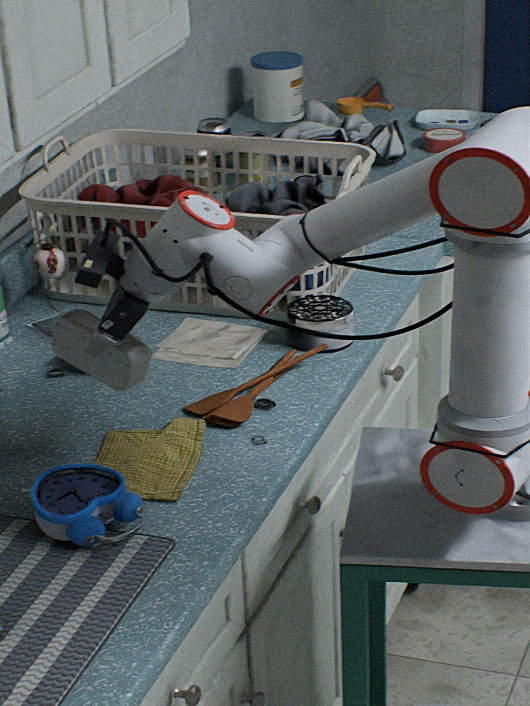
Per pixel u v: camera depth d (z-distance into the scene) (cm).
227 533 208.1
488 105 480.2
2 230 272.9
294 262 208.1
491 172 173.3
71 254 267.4
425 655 316.8
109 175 302.6
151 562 201.9
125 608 193.6
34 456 227.5
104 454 226.6
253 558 221.0
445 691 306.7
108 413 238.1
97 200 274.6
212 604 207.5
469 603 331.8
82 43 217.4
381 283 276.8
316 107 336.1
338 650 274.8
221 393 239.6
